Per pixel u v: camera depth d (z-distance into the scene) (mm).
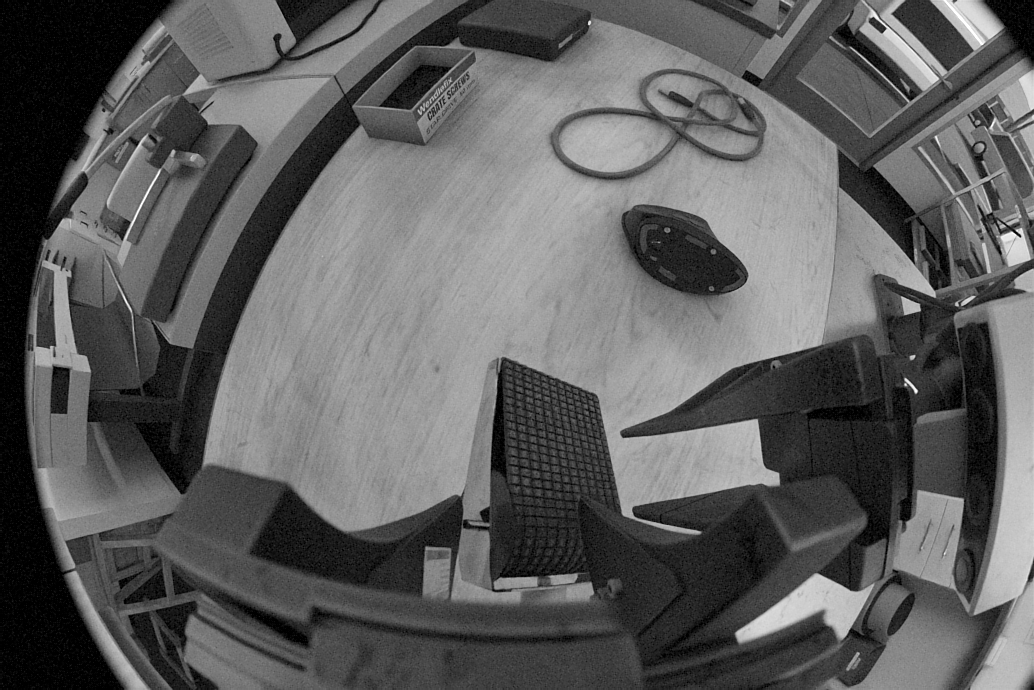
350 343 260
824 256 328
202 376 931
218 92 190
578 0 352
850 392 83
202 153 143
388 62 276
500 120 294
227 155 160
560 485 151
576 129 303
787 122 350
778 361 136
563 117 303
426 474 259
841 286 364
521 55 308
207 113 186
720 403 131
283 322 251
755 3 266
